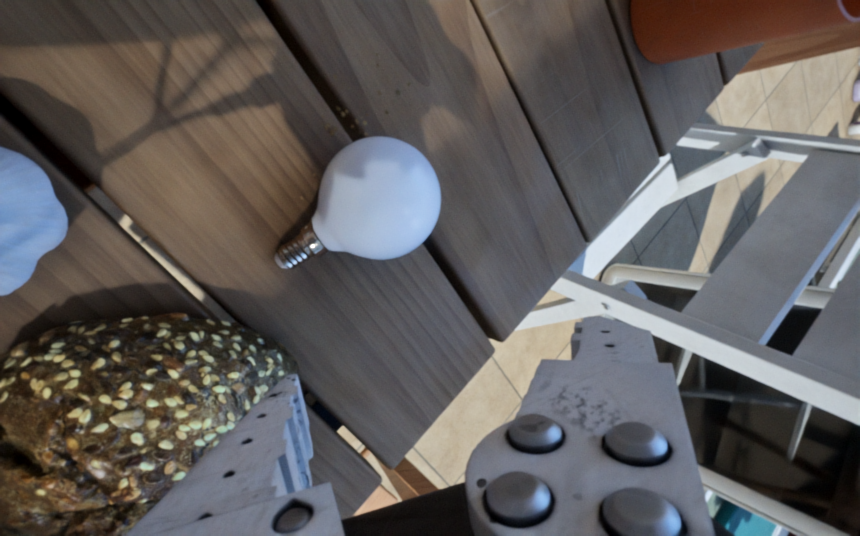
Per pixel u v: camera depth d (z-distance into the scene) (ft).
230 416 0.539
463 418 4.112
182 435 0.506
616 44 0.965
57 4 0.501
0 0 0.478
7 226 0.415
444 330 0.839
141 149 0.560
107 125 0.539
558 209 0.946
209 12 0.576
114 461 0.472
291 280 0.679
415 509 0.169
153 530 0.193
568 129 0.928
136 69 0.546
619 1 0.951
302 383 0.715
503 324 0.913
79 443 0.462
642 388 0.180
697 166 5.459
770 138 2.257
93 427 0.468
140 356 0.510
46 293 0.532
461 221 0.824
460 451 4.150
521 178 0.882
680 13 0.885
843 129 7.485
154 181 0.572
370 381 0.774
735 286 1.757
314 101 0.659
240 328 0.603
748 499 3.266
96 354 0.491
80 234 0.541
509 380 4.343
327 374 0.731
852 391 1.341
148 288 0.585
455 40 0.764
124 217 2.581
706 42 0.900
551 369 0.207
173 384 0.512
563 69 0.898
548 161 0.925
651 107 1.056
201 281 0.617
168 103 0.568
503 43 0.815
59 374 0.472
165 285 0.594
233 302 0.641
